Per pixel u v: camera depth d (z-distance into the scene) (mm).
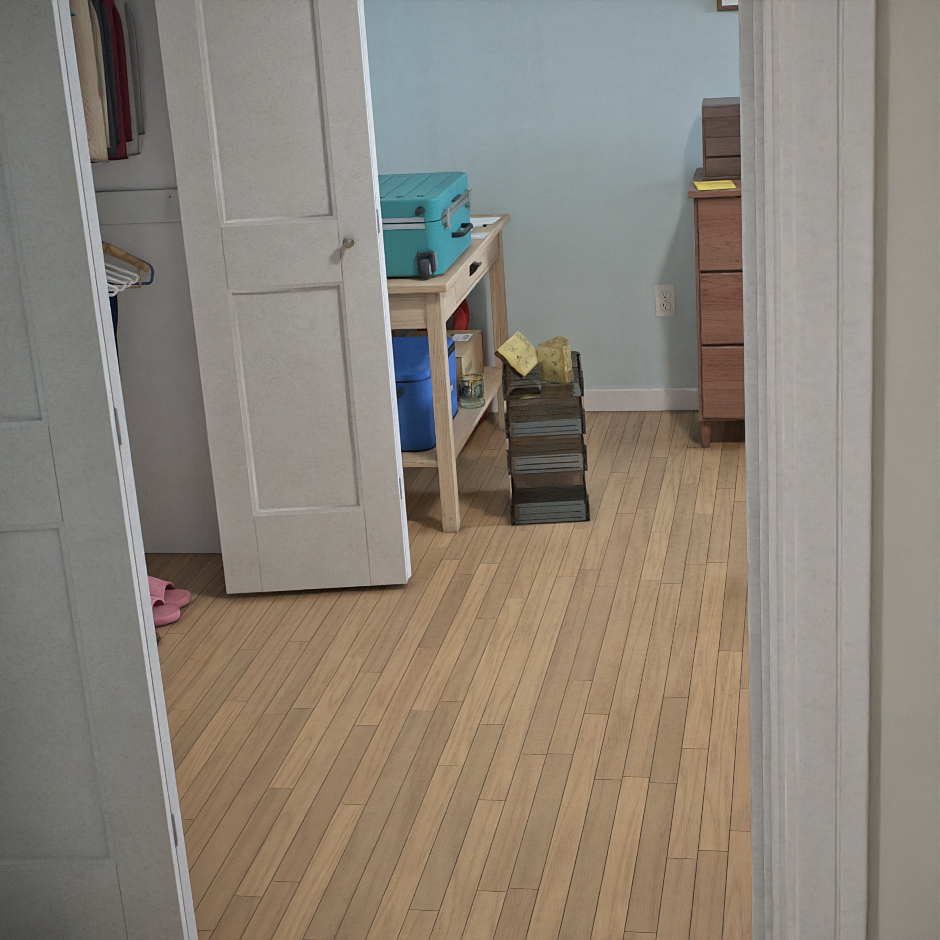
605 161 5697
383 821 3361
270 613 4420
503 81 5672
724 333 5328
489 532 4888
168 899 2844
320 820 3381
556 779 3476
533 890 3087
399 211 4681
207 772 3606
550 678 3934
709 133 5306
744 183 1116
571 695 3842
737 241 5226
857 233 1031
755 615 1215
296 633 4284
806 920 1202
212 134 4137
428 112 5753
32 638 2703
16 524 2629
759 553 1199
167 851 2814
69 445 2587
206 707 3909
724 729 3635
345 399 4359
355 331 4290
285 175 4175
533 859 3189
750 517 1191
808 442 1087
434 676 3987
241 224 4207
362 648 4168
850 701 1133
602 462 5431
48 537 2647
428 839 3283
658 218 5727
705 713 3712
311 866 3217
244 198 4194
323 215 4202
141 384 4746
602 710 3759
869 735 1142
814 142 1025
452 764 3567
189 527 4866
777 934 1212
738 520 4844
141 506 4872
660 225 5733
